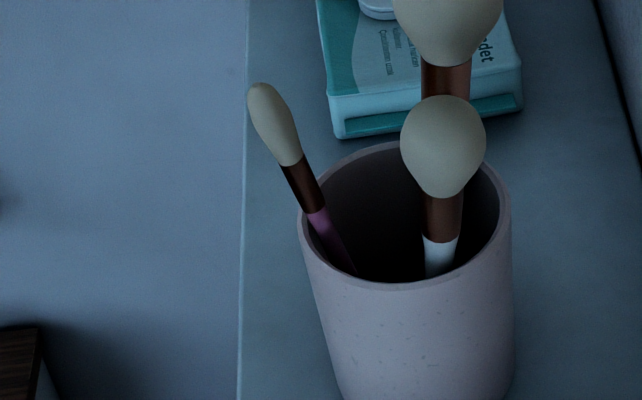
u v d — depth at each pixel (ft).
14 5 4.376
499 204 1.727
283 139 1.593
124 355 5.520
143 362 5.552
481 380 1.793
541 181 2.164
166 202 4.965
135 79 4.585
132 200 4.954
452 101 1.474
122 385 5.643
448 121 1.454
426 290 1.635
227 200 4.966
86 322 5.382
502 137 2.248
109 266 5.177
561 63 2.360
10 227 5.027
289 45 2.500
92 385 5.638
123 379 5.618
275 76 2.442
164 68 4.557
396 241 1.920
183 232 5.068
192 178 4.890
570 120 2.255
